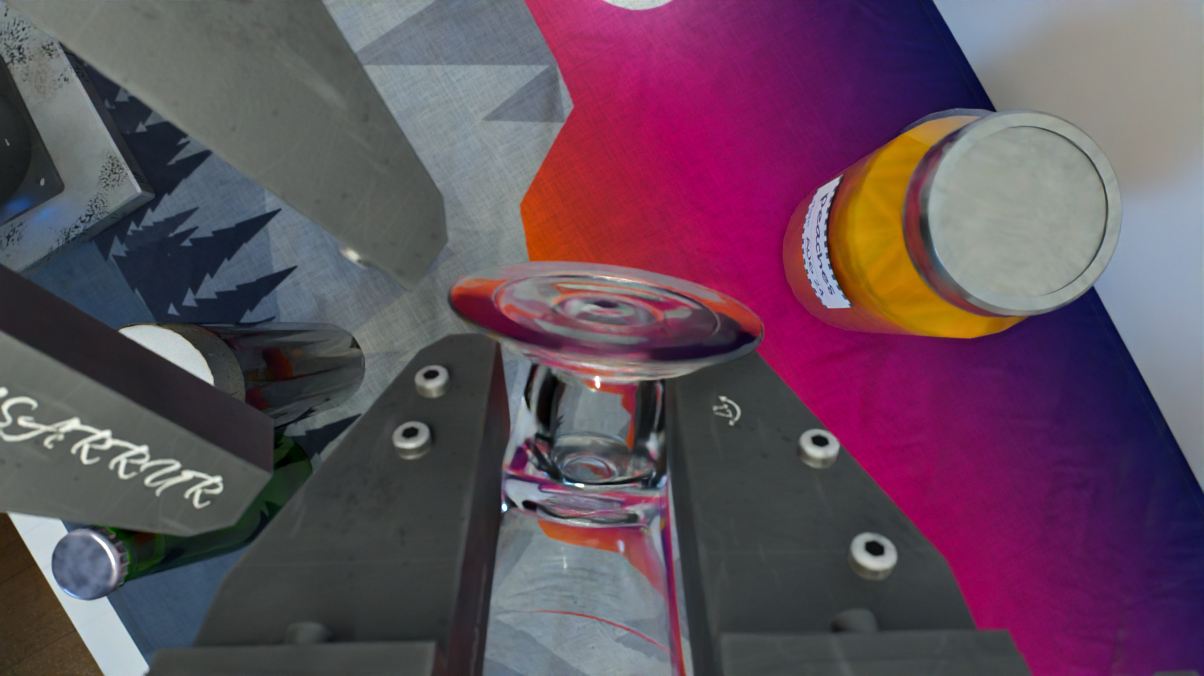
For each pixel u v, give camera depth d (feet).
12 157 1.309
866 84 1.382
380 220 0.369
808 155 1.389
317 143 0.349
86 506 0.353
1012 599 1.411
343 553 0.347
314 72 0.340
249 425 0.420
